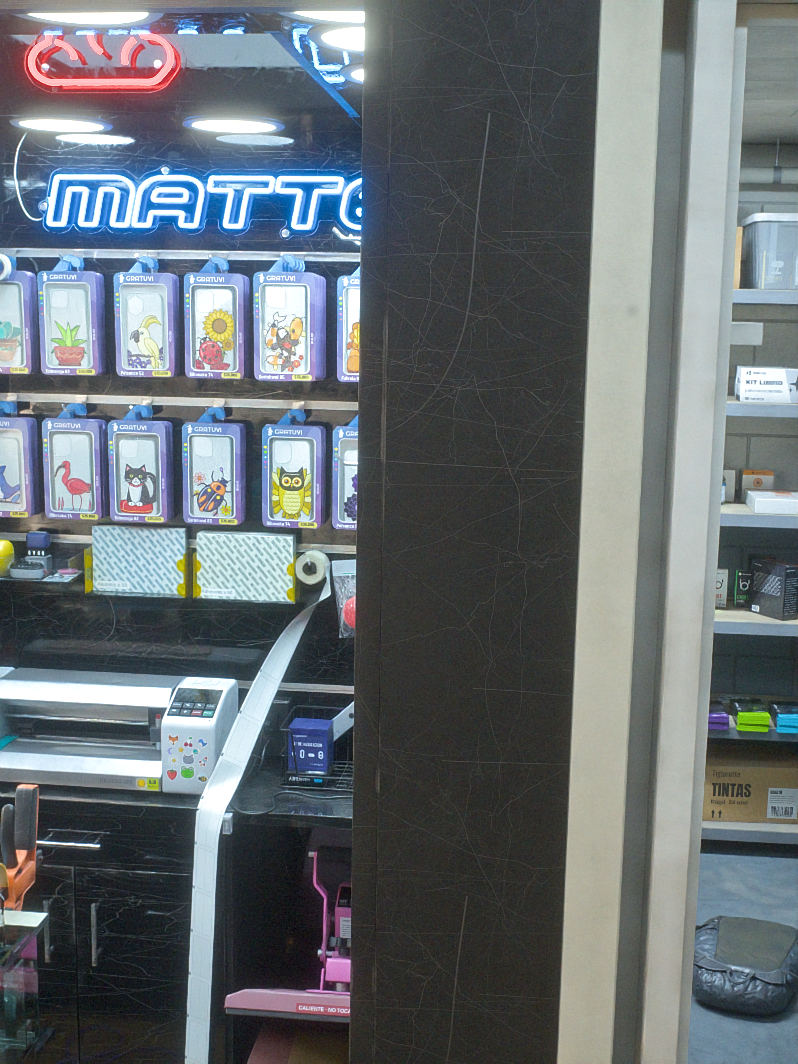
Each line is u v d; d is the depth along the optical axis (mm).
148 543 2679
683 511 1108
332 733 2631
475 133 1078
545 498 1118
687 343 1086
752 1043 3335
